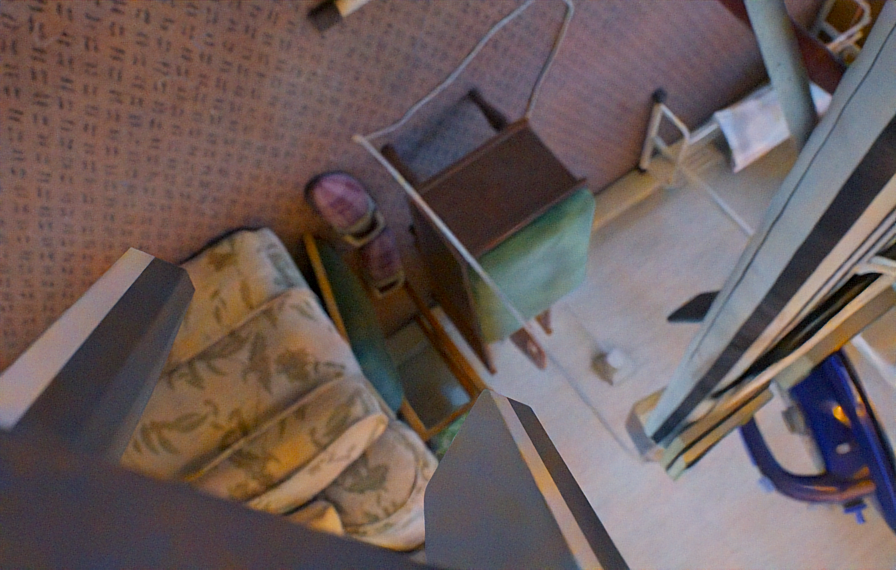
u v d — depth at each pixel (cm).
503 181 137.7
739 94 237.4
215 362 127.5
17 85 91.4
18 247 111.6
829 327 58.0
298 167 135.7
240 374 126.1
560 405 212.2
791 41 57.2
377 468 130.4
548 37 150.2
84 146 104.3
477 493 9.5
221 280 133.3
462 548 9.2
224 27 102.6
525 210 134.9
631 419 103.7
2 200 103.3
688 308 60.3
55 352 6.1
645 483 201.5
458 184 138.6
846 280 47.9
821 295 45.6
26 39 87.6
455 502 10.0
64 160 104.2
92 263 123.6
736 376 57.0
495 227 134.3
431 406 216.6
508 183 137.4
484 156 140.2
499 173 138.4
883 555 188.1
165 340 7.7
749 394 73.6
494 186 137.5
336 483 130.2
